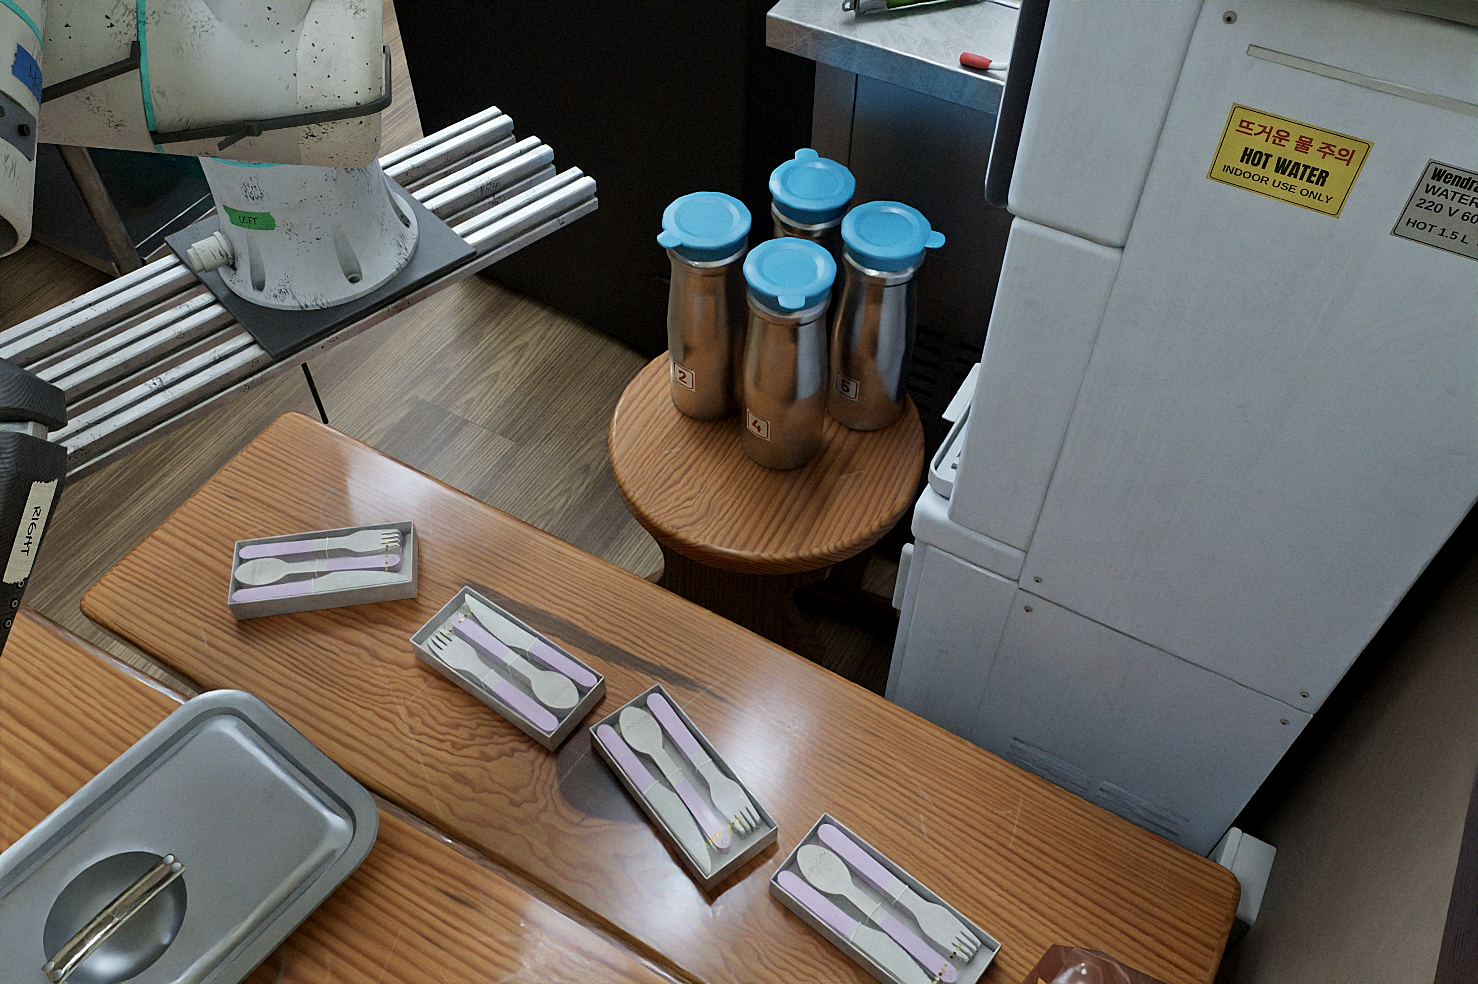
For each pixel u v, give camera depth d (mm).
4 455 374
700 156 1601
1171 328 786
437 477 1826
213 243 922
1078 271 792
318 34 505
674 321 1218
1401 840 761
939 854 1019
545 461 1847
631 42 1535
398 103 2453
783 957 965
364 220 926
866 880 990
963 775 1065
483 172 1064
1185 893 998
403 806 1049
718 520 1219
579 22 1563
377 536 1201
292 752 713
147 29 487
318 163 553
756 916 985
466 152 1101
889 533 1672
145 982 628
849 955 961
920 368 1422
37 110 430
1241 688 994
